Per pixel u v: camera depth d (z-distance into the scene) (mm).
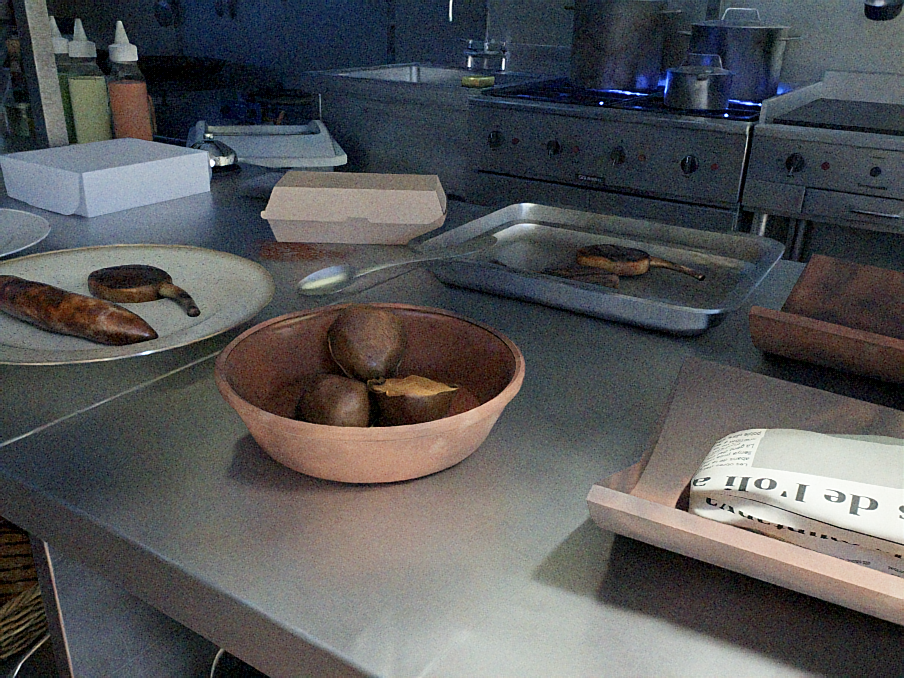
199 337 618
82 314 625
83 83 1343
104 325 622
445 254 766
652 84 2586
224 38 3857
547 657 358
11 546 923
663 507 365
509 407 574
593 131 2181
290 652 376
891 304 691
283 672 384
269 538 430
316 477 485
